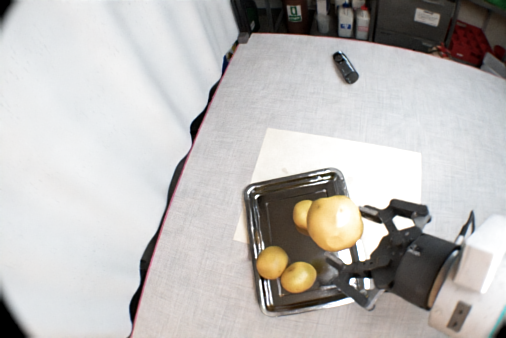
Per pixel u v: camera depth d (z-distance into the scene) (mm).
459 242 208
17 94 279
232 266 665
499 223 161
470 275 137
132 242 662
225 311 609
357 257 597
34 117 326
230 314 603
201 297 635
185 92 817
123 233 621
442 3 1309
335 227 307
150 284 669
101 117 502
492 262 120
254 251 643
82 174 460
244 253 677
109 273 552
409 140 739
